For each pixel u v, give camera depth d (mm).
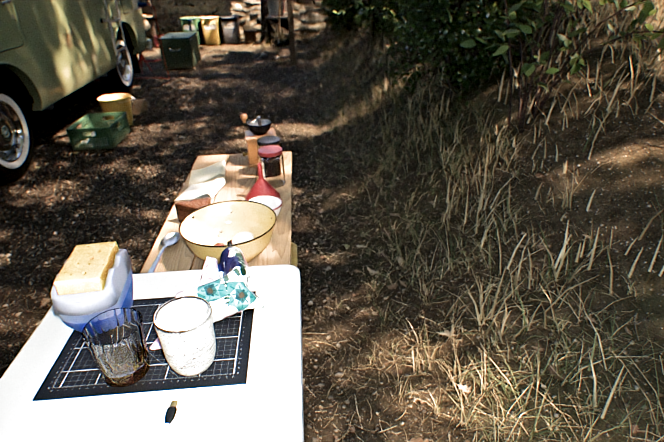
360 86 4406
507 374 1374
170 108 4711
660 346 1248
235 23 8205
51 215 2711
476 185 1988
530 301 1513
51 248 2379
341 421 1439
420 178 2376
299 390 679
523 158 1993
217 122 4238
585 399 1229
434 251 1944
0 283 2130
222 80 5792
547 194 1782
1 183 3145
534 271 1573
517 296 1552
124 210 2746
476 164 2042
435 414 1376
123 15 5014
